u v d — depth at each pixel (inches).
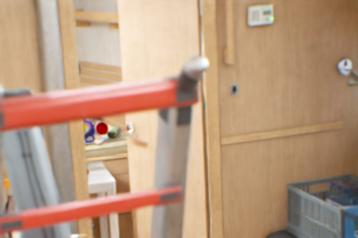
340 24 158.16
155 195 66.89
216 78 153.22
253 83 156.21
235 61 153.96
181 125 65.31
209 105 154.26
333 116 163.09
